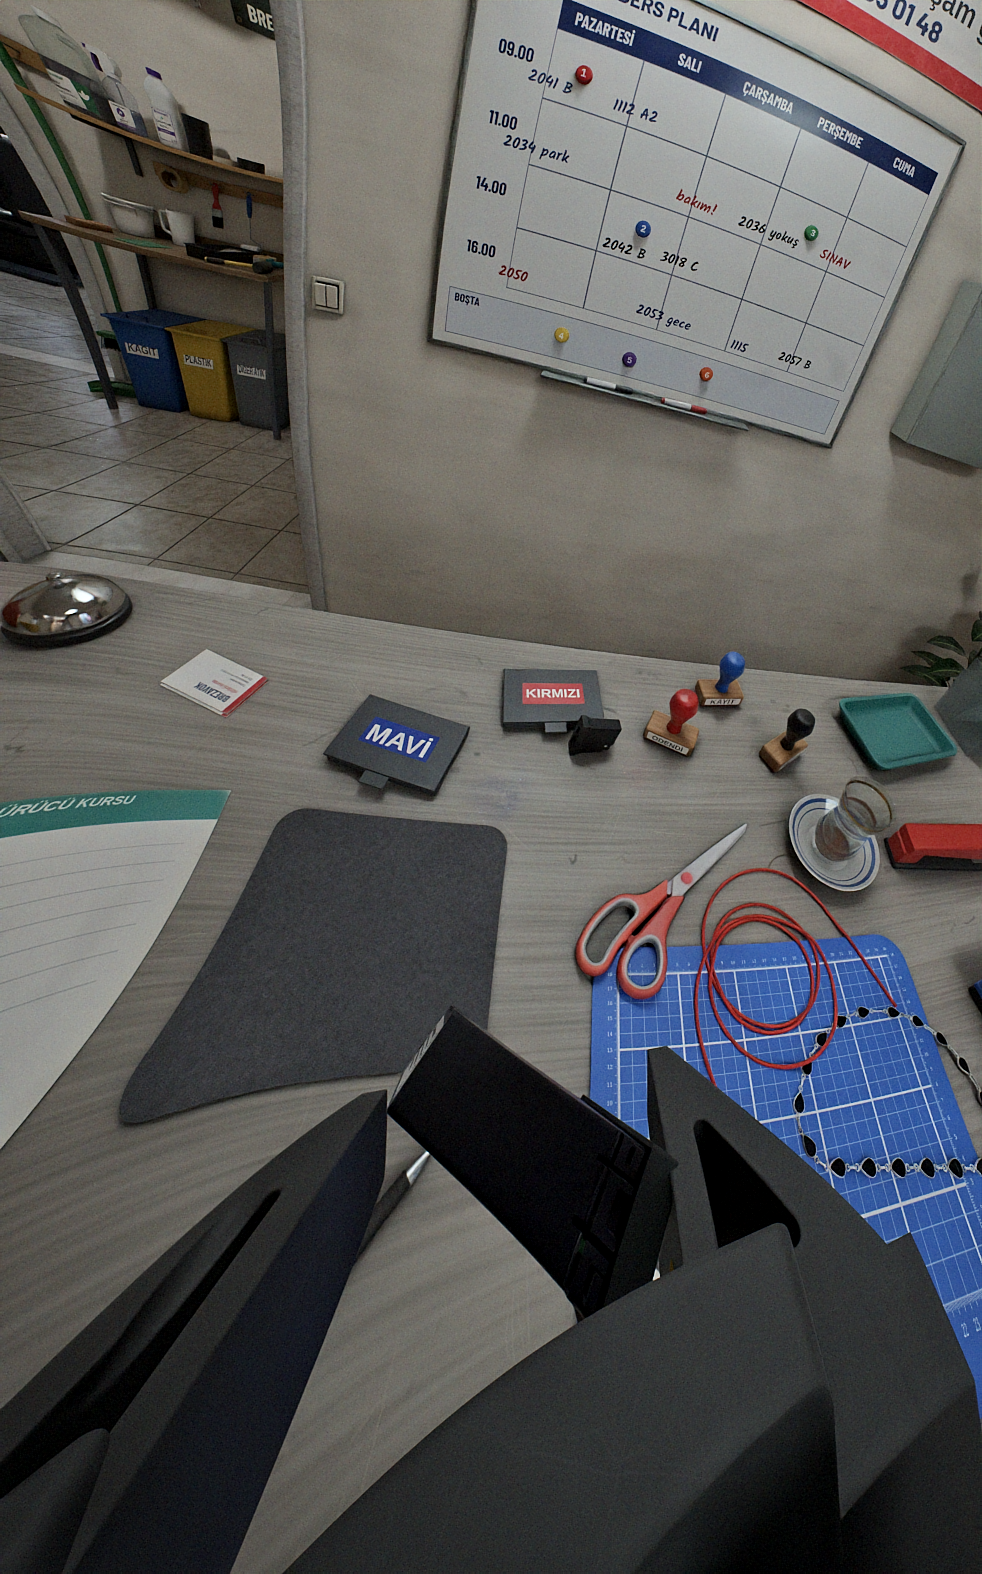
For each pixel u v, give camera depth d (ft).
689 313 4.022
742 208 3.622
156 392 7.333
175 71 5.956
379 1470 0.581
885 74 3.212
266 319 6.904
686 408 4.356
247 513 6.180
